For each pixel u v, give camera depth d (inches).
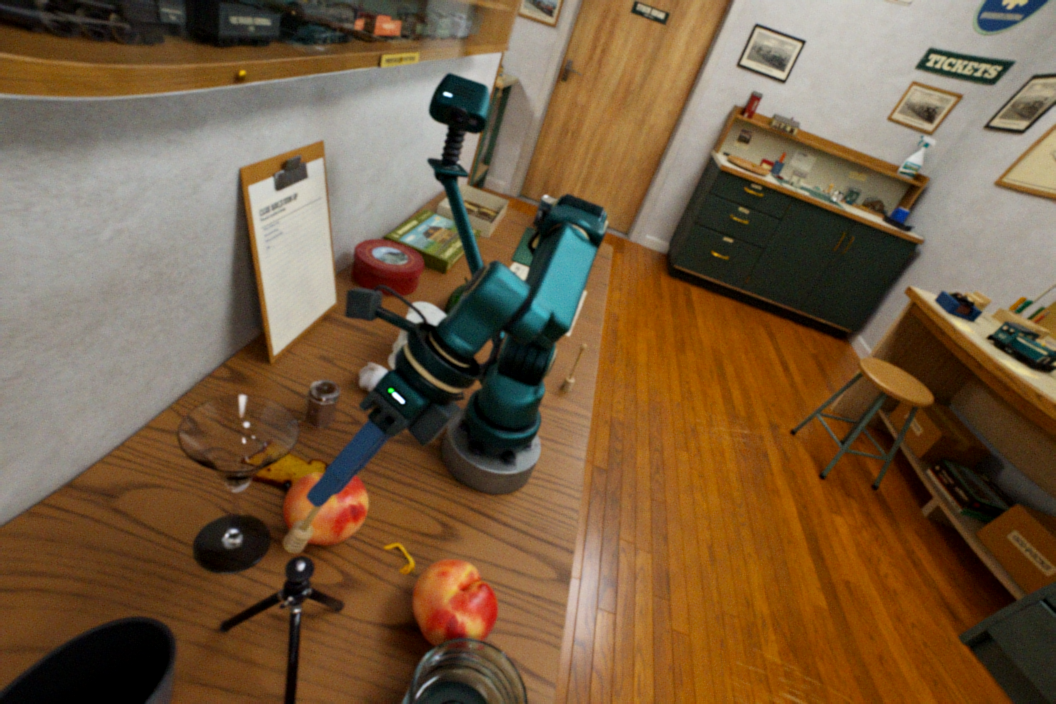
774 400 117.16
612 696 54.86
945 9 138.77
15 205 19.34
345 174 43.57
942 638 75.77
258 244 32.46
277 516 27.06
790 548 80.61
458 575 24.11
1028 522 84.08
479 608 23.12
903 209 152.83
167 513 25.45
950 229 137.10
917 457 104.85
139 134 22.65
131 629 17.97
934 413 108.18
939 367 112.22
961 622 79.48
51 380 23.14
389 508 29.45
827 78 148.22
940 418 107.05
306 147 35.88
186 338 30.96
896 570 83.72
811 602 73.10
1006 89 141.71
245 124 29.08
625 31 155.62
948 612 80.15
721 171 143.70
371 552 27.01
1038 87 133.51
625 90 162.46
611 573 67.43
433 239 56.13
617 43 157.34
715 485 87.58
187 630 21.85
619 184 174.79
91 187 21.45
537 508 32.56
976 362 88.29
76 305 22.79
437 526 29.43
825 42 144.71
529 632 26.04
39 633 21.11
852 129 152.57
